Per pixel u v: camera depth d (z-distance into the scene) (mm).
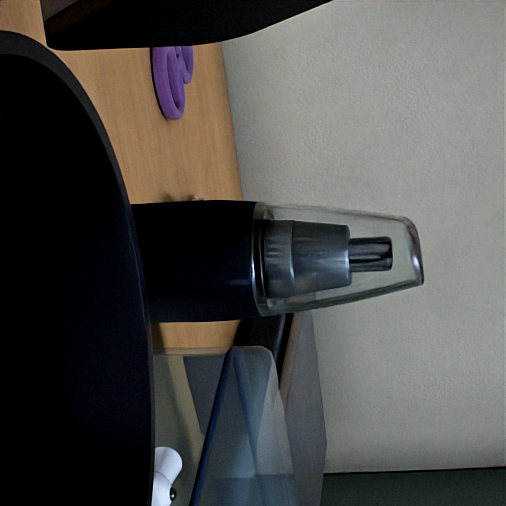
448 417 786
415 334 750
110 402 201
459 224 704
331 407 790
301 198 704
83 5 67
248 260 211
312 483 664
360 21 641
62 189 188
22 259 194
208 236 213
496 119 665
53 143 179
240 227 214
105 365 202
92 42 76
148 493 195
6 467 191
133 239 199
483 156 678
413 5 633
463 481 795
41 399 198
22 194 186
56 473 193
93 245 197
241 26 83
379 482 805
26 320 198
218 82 636
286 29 648
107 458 197
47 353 199
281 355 635
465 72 651
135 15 70
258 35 651
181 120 532
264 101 672
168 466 272
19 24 313
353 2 636
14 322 198
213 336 579
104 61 402
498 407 778
